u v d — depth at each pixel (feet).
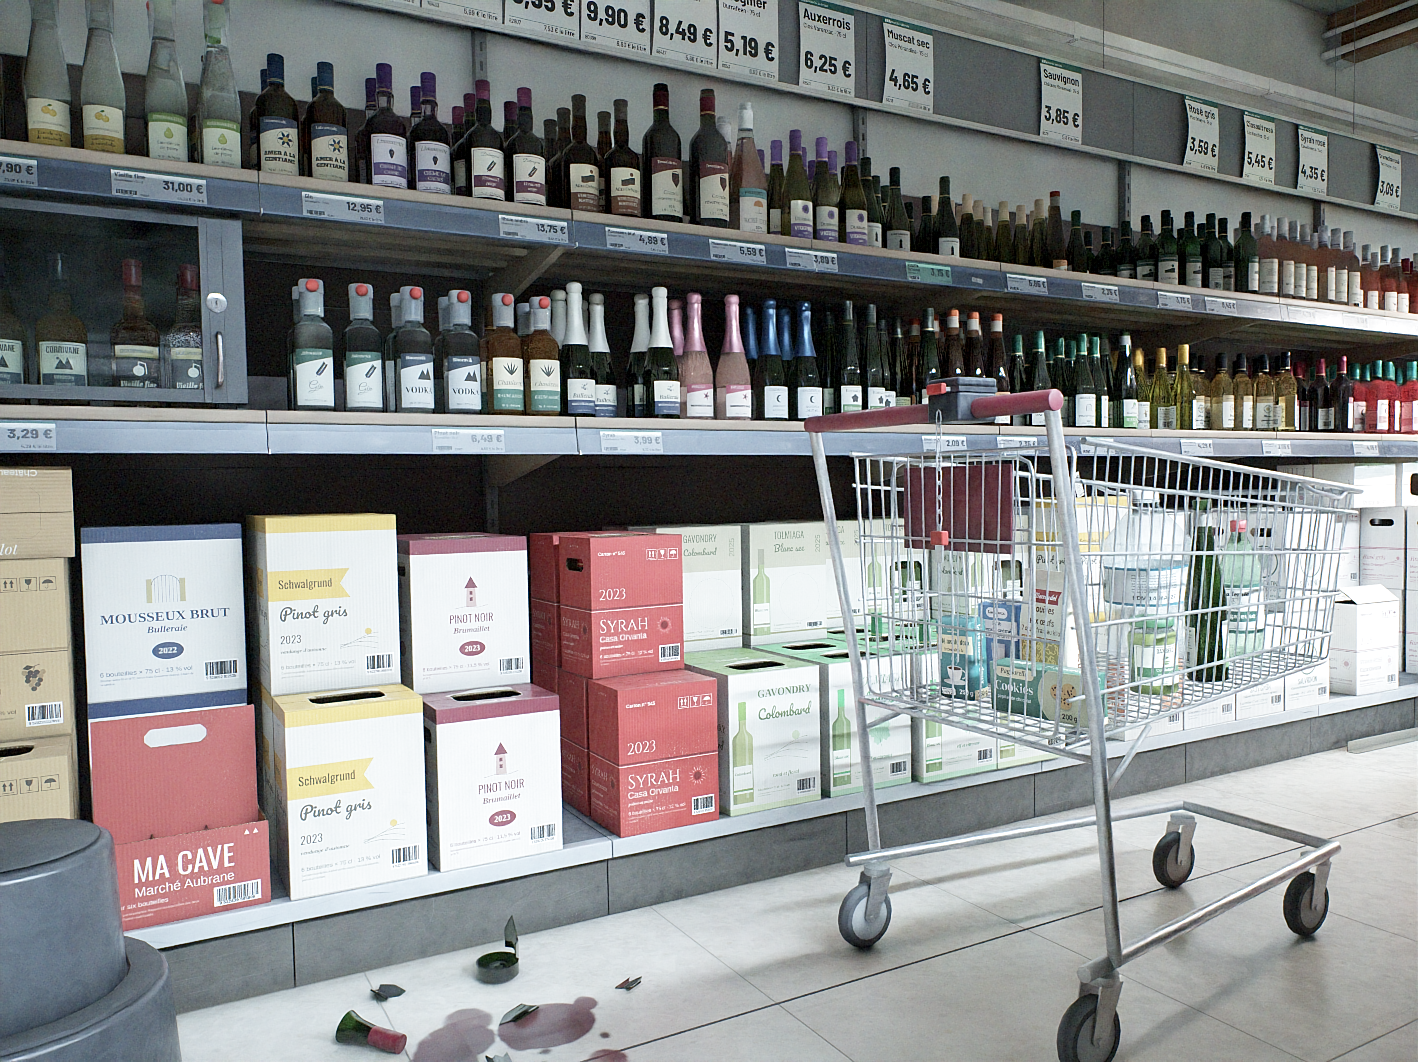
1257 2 20.681
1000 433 9.623
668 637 8.069
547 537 8.364
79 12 7.793
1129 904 7.472
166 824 6.258
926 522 6.128
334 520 6.891
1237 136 14.097
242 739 6.460
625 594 7.854
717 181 8.250
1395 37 20.682
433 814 6.830
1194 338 12.427
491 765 6.867
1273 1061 5.425
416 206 6.971
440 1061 5.543
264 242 7.841
